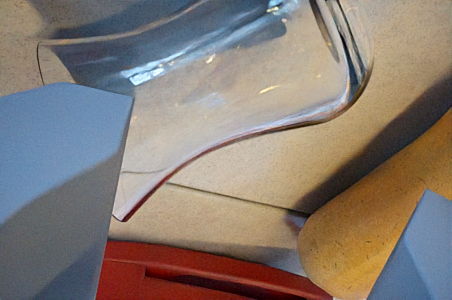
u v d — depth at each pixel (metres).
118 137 0.081
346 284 0.276
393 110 0.265
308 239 0.285
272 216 0.298
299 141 0.262
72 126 0.081
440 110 0.274
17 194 0.062
